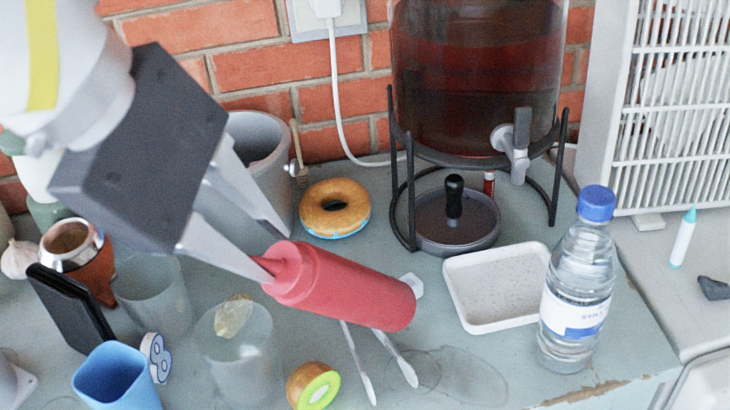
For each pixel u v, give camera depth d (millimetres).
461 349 645
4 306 737
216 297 730
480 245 743
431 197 828
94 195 318
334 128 899
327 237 781
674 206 786
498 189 846
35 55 266
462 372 623
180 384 634
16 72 266
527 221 792
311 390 572
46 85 276
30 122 291
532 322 665
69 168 326
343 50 825
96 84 298
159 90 360
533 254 739
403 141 689
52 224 757
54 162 722
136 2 733
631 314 658
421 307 695
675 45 641
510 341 648
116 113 323
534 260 732
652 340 627
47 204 747
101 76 300
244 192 441
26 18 260
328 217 777
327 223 774
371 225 810
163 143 362
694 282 709
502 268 726
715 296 672
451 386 611
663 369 597
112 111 321
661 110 690
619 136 827
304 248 488
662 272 728
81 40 288
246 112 787
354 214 781
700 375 612
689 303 685
